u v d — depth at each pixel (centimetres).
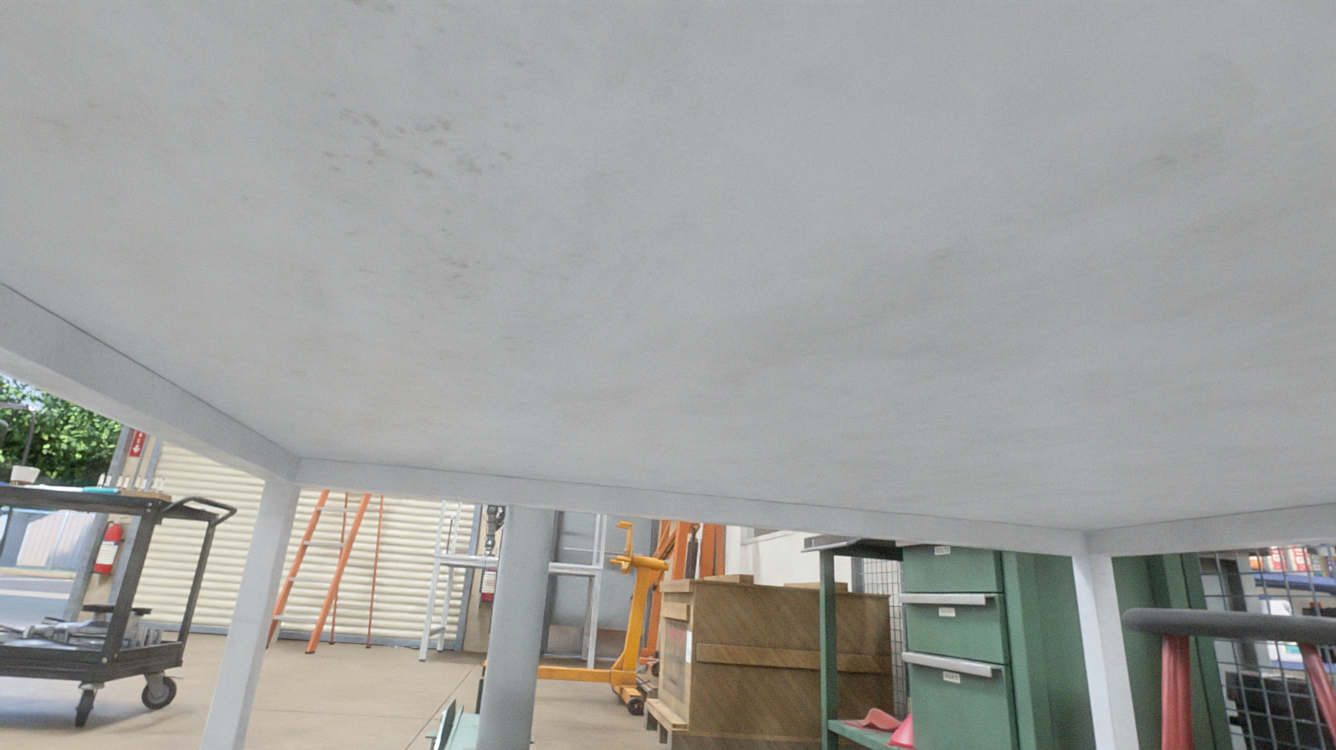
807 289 35.1
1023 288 33.3
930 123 22.8
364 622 645.0
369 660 516.1
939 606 180.8
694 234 30.7
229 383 61.0
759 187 26.9
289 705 314.6
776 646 280.0
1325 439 53.3
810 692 276.3
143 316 46.0
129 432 666.7
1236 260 29.5
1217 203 25.8
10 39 22.1
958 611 172.5
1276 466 62.2
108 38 21.8
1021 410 51.8
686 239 31.2
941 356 42.5
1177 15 18.2
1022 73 20.4
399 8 19.8
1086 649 106.2
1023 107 21.8
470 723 214.1
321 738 255.0
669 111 23.1
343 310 42.4
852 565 352.0
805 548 265.5
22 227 34.8
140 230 34.2
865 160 24.9
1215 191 25.1
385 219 31.4
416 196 29.3
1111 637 104.1
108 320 47.3
